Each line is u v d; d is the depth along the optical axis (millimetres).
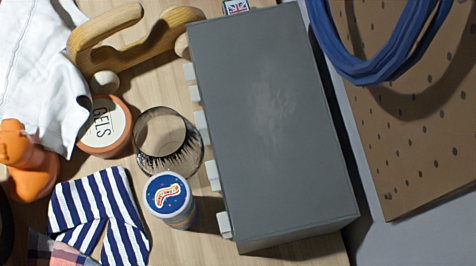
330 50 293
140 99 579
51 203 536
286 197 435
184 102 578
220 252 541
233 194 436
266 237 428
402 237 393
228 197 435
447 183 272
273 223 430
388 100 328
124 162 563
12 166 495
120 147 544
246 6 560
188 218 495
